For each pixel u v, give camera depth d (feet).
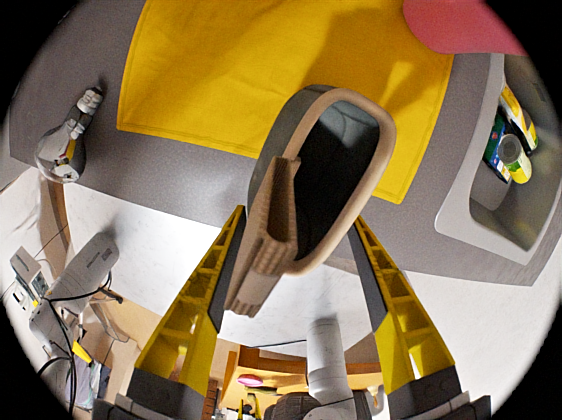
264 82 0.526
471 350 1.766
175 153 0.629
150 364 0.166
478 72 0.424
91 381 3.857
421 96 0.513
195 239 1.343
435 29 0.301
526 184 0.989
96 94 0.458
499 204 1.305
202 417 7.217
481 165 1.186
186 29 0.433
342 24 0.429
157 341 0.186
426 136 0.574
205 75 0.511
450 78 0.465
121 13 0.353
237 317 1.751
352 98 0.256
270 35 0.456
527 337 0.889
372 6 0.384
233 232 0.365
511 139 0.846
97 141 0.593
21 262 1.698
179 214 0.738
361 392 3.175
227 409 4.510
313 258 0.402
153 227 1.311
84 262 1.075
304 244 0.508
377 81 0.508
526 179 0.854
